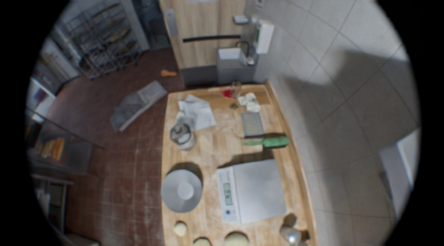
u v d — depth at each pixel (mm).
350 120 304
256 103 786
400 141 64
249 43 1125
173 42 1356
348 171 312
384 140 188
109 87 2239
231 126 768
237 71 1122
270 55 793
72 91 2320
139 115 1865
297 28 456
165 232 487
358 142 276
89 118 1850
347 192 306
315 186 488
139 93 1953
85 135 1672
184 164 658
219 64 1117
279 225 508
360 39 201
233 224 520
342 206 317
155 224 1165
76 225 946
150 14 3116
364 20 163
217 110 821
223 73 1127
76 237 768
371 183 218
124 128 1729
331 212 366
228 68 1088
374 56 178
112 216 1135
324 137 435
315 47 391
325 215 397
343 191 324
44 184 742
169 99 866
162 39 3182
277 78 767
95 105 2004
